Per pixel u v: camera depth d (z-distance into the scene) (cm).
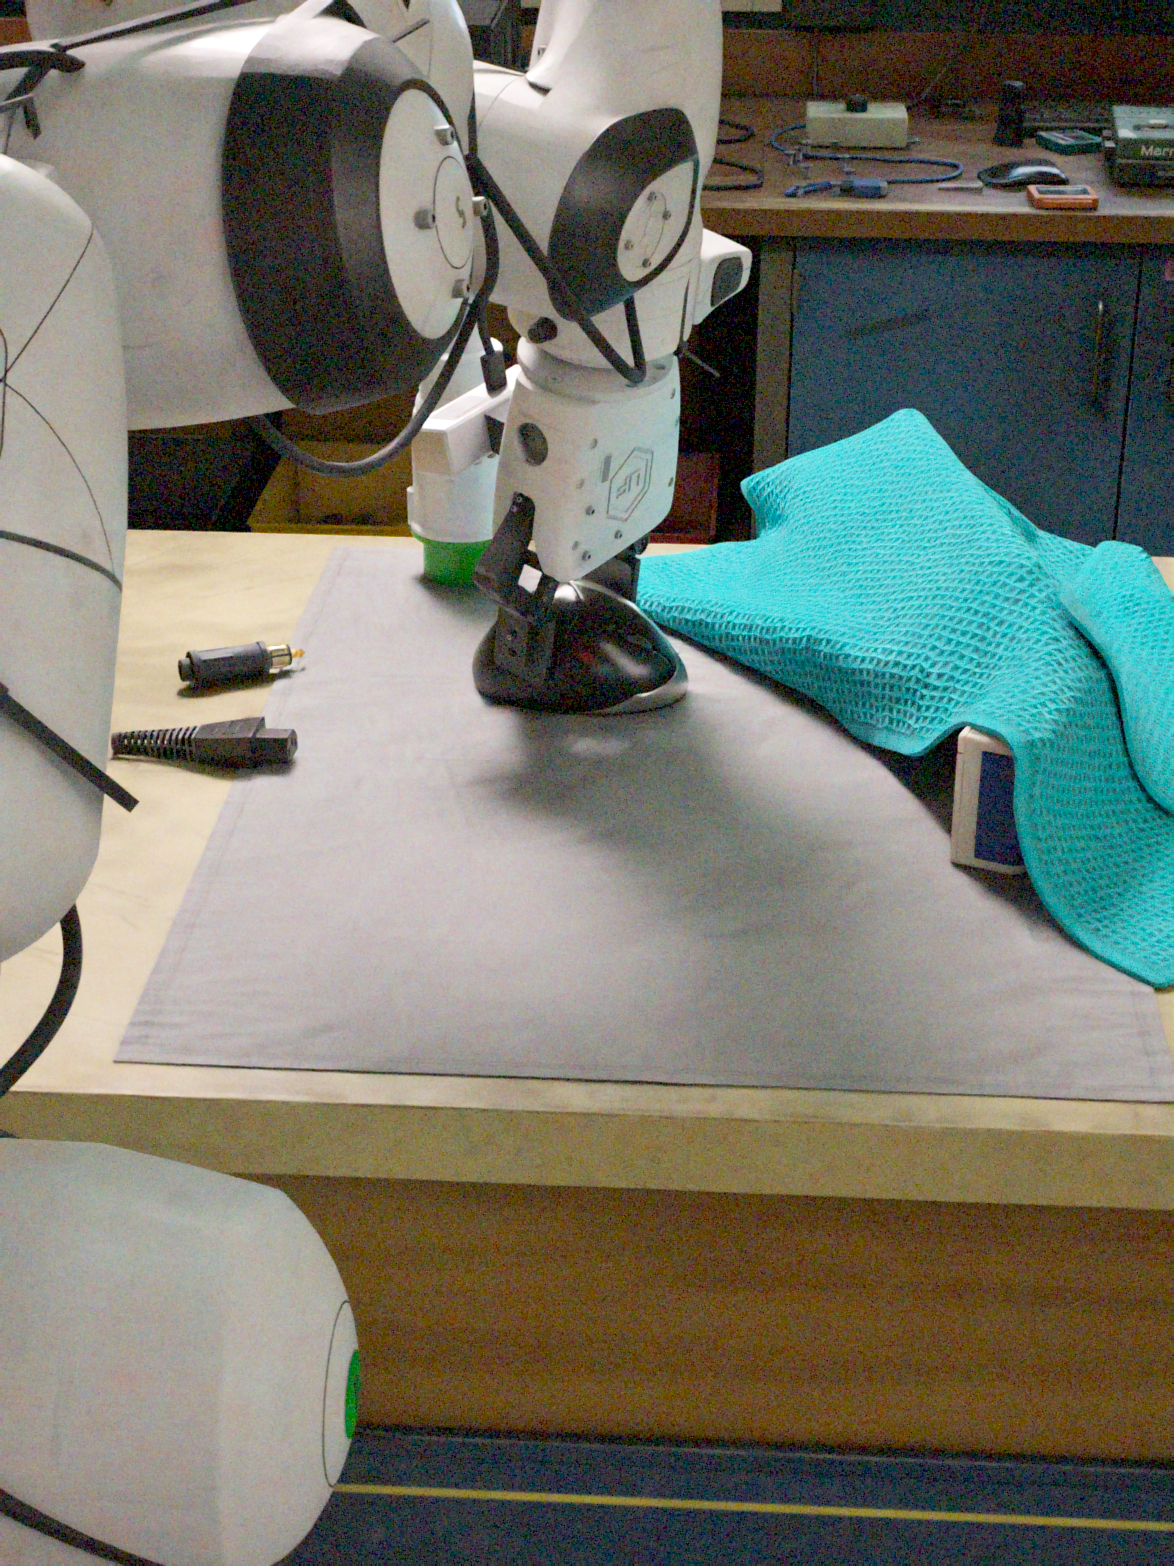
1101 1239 104.9
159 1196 59.3
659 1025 106.0
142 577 151.4
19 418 61.9
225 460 375.1
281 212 68.1
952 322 315.5
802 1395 109.2
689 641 142.6
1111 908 114.5
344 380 71.3
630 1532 111.9
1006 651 122.9
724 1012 107.0
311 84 68.8
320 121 68.3
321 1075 102.7
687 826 122.3
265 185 68.1
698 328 365.8
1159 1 362.1
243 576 151.6
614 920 114.0
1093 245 310.4
